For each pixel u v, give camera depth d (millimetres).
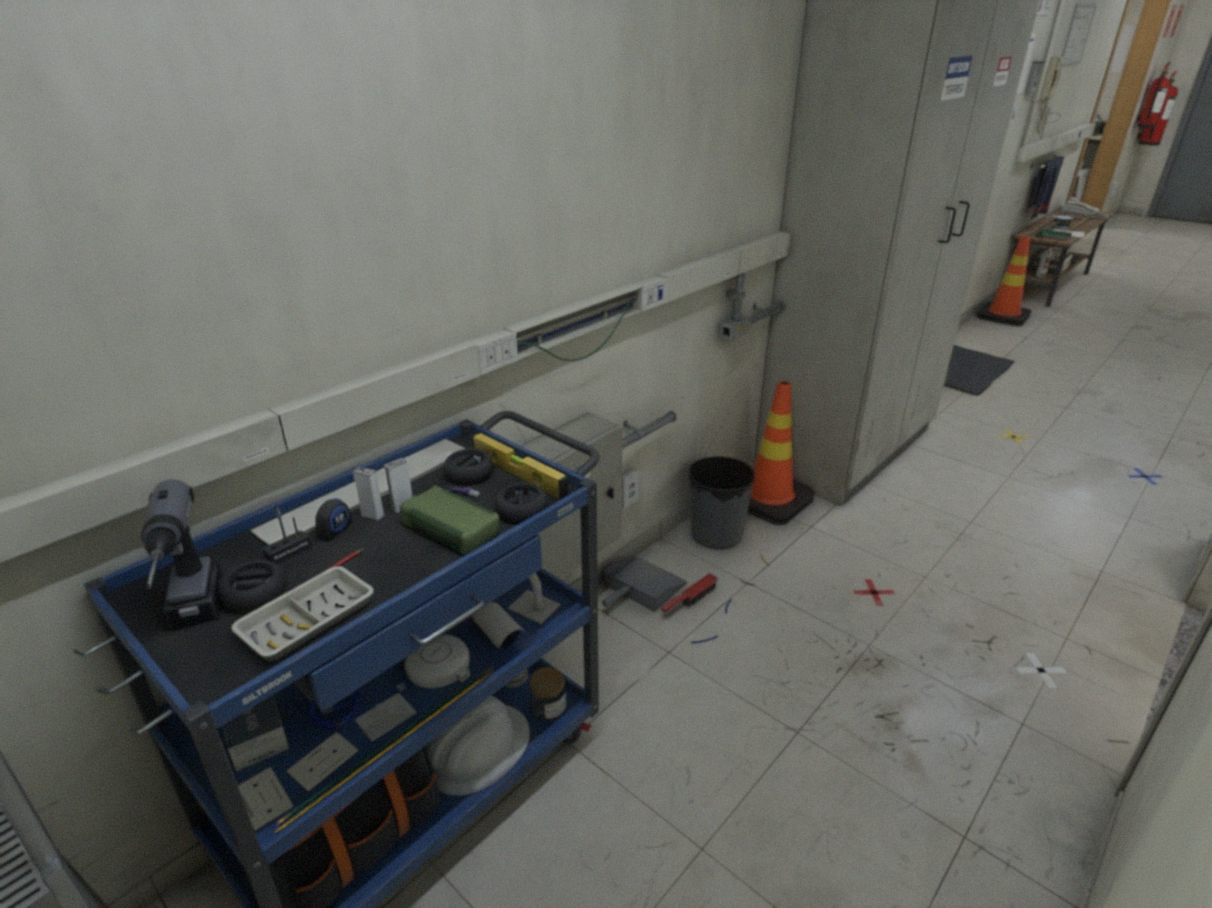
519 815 1858
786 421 2851
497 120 1678
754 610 2502
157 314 1292
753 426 3147
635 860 1759
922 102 2292
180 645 1243
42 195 1123
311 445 1600
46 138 1105
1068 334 4708
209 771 1131
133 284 1250
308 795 1384
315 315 1508
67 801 1465
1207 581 2467
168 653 1227
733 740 2051
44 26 1063
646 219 2178
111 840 1563
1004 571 2683
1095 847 1793
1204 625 1624
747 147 2437
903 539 2847
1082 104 5310
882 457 3165
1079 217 5430
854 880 1720
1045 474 3257
